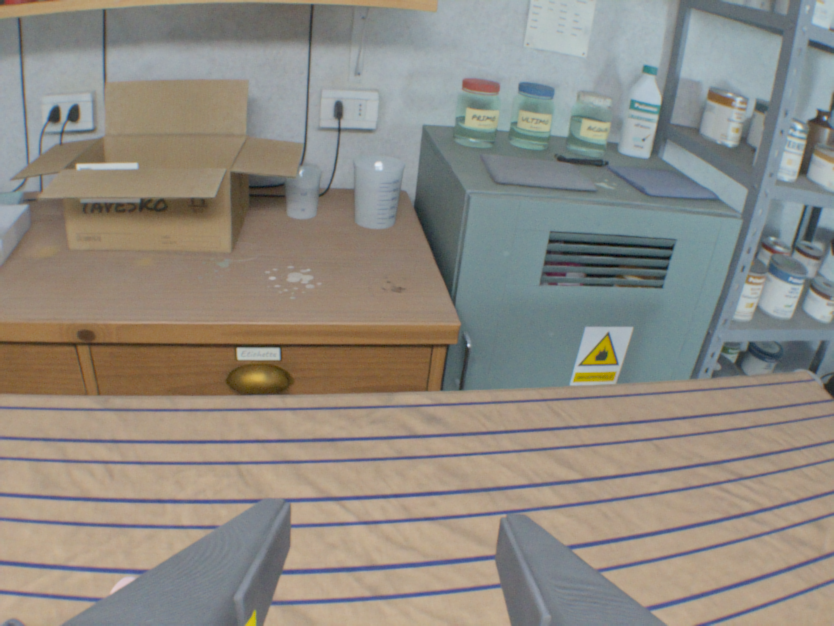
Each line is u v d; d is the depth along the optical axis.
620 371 1.191
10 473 0.563
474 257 1.015
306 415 0.709
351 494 0.613
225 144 1.158
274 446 0.659
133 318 0.846
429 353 0.964
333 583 0.518
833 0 0.926
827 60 1.353
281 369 0.936
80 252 1.003
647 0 1.239
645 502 0.633
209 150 1.160
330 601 0.502
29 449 0.598
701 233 1.055
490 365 1.133
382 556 0.550
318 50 1.216
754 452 0.714
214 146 1.157
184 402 0.702
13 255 0.974
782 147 0.999
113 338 0.847
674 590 0.531
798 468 0.689
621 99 1.360
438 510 0.606
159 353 0.893
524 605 0.088
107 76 1.162
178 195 0.879
